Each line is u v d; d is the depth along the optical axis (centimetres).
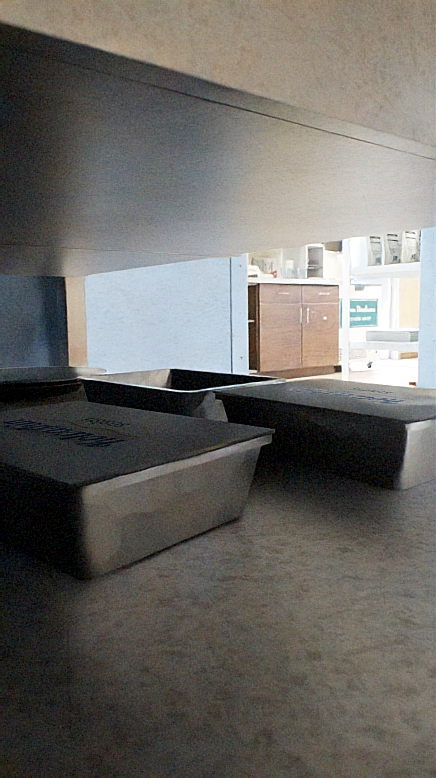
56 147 24.4
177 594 22.6
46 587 23.4
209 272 134.5
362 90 22.1
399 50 23.3
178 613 21.2
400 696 16.4
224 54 18.0
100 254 68.0
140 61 16.3
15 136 22.8
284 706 16.1
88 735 15.1
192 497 27.2
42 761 14.2
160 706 16.2
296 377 553.5
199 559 25.8
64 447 27.2
